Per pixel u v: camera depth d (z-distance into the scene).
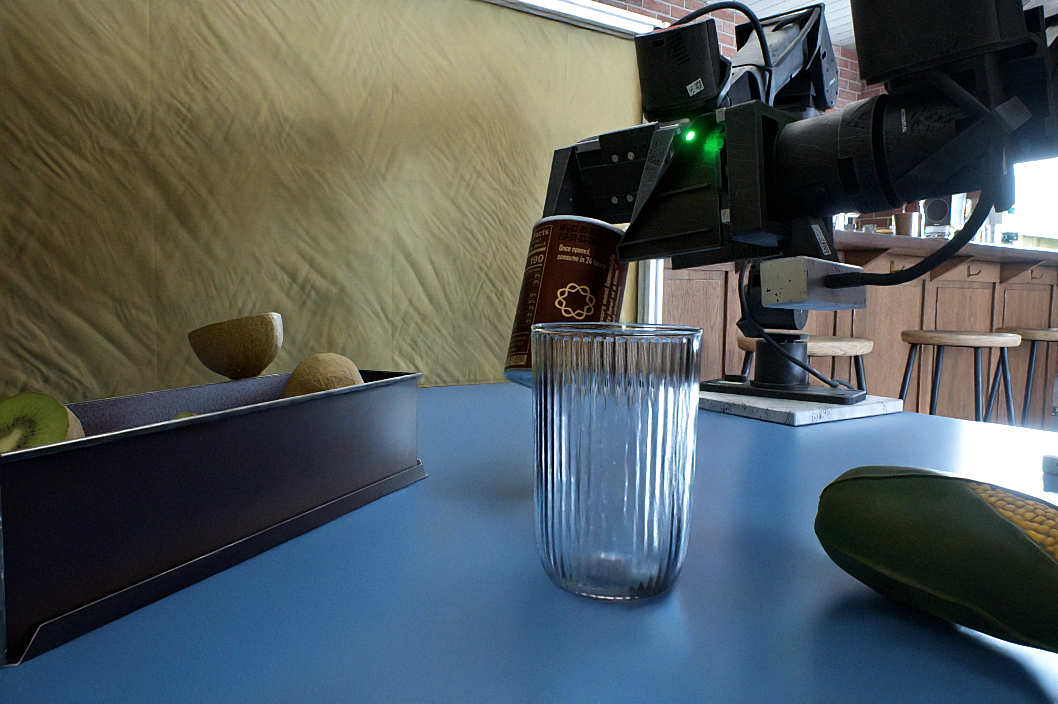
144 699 0.249
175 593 0.336
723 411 0.870
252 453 0.388
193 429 0.350
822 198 0.408
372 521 0.445
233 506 0.377
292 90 0.937
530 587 0.349
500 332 1.124
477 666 0.275
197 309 0.892
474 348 1.102
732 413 0.859
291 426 0.416
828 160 0.395
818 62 0.850
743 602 0.336
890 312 2.898
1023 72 0.371
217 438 0.365
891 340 2.916
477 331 1.102
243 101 0.901
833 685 0.265
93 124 0.819
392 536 0.418
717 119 0.414
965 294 3.204
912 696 0.259
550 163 1.155
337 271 0.981
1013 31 0.360
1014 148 0.397
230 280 0.907
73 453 0.294
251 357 0.483
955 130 0.354
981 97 0.351
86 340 0.829
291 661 0.276
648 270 1.241
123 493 0.316
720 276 2.369
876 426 0.799
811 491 0.528
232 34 0.889
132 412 0.414
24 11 0.780
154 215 0.860
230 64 0.890
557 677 0.268
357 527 0.433
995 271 3.323
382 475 0.507
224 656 0.279
